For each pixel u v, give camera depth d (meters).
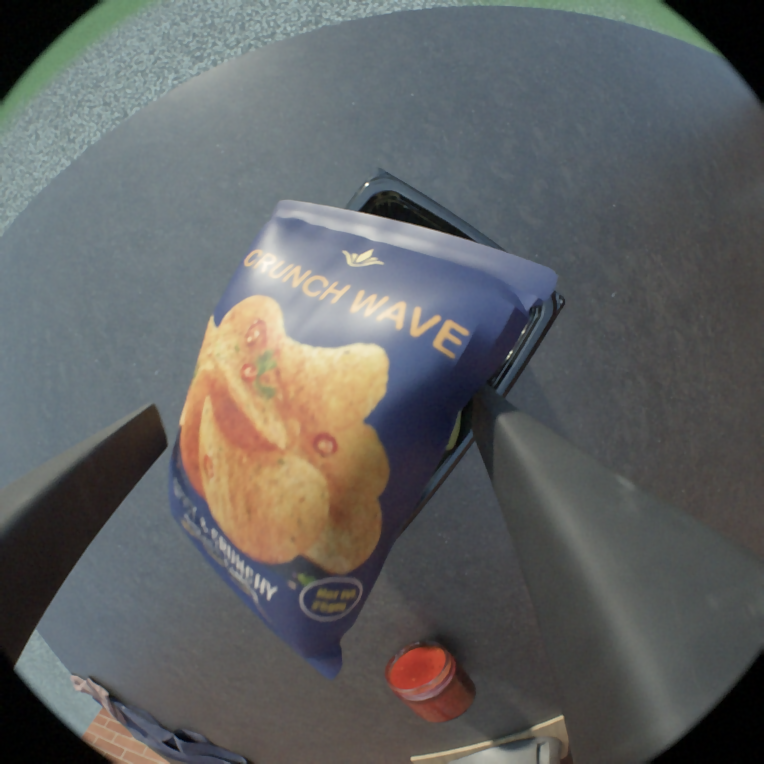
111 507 0.074
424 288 0.079
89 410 0.303
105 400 0.301
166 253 0.286
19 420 0.308
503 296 0.075
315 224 0.108
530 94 0.265
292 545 0.077
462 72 0.264
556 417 0.297
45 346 0.297
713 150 0.259
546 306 0.233
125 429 0.086
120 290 0.290
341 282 0.088
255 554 0.081
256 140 0.274
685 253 0.278
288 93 0.268
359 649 0.327
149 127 0.270
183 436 0.098
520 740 0.347
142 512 0.314
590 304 0.287
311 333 0.081
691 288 0.282
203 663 0.338
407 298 0.078
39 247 0.284
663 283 0.282
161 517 0.313
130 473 0.085
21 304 0.291
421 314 0.075
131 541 0.318
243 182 0.279
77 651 0.358
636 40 0.242
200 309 0.291
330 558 0.078
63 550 0.052
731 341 0.286
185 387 0.299
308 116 0.272
